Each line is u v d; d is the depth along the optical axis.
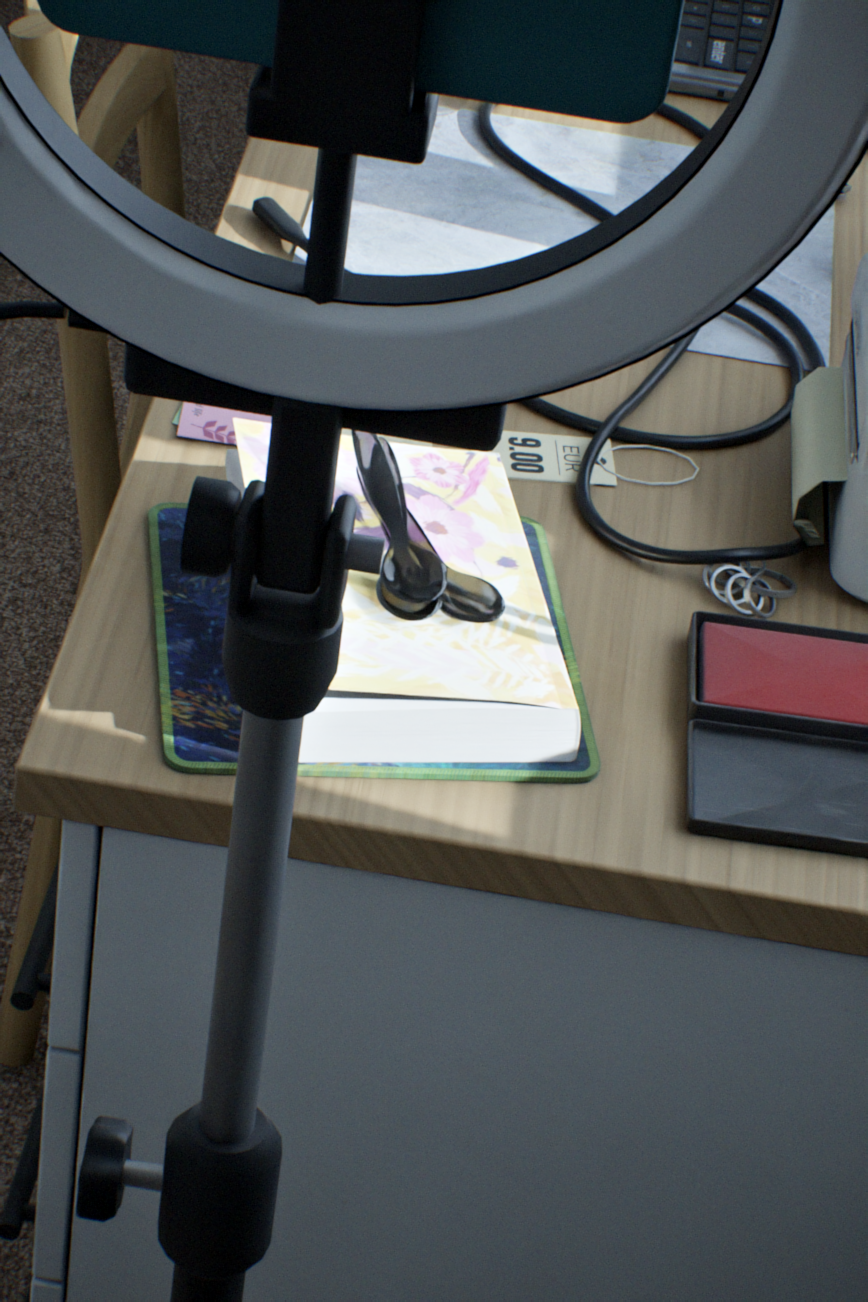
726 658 1.428
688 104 1.908
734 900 1.324
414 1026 1.393
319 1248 1.479
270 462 0.824
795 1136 1.403
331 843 1.332
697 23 1.963
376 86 0.754
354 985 1.383
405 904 1.353
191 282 0.795
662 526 1.534
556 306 0.785
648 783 1.371
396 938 1.365
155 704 1.374
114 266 0.793
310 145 0.766
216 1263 0.984
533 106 0.760
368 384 0.804
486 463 1.500
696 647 1.449
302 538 0.836
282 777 0.885
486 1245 1.465
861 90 0.742
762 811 1.360
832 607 1.496
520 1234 1.458
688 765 1.372
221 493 0.838
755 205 0.763
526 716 1.352
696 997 1.364
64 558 2.739
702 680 1.414
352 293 0.801
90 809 1.337
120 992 1.402
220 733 1.357
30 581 2.706
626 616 1.470
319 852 1.336
